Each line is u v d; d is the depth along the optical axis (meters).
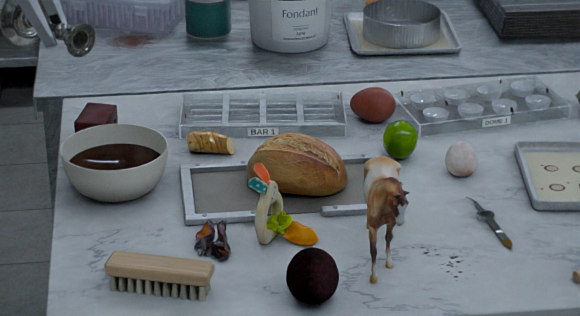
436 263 1.724
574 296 1.651
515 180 1.940
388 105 2.092
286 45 2.391
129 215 1.845
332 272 1.607
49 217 3.674
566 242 1.774
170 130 2.100
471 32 2.497
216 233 1.798
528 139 2.067
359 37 2.464
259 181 1.726
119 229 1.808
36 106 2.234
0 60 4.223
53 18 1.550
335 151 1.896
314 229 1.807
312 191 1.865
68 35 1.500
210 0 2.433
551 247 1.762
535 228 1.809
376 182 1.674
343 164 1.891
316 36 2.400
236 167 1.966
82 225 1.819
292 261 1.621
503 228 1.809
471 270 1.708
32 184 3.856
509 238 1.784
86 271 1.708
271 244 1.770
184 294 1.643
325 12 2.394
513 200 1.883
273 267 1.716
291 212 1.848
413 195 1.897
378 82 2.295
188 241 1.778
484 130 2.098
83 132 1.940
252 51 2.410
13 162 3.988
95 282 1.683
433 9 2.488
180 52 2.407
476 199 1.886
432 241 1.777
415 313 1.616
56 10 1.543
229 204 1.870
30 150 4.063
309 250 1.624
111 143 1.967
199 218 1.815
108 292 1.661
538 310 1.626
